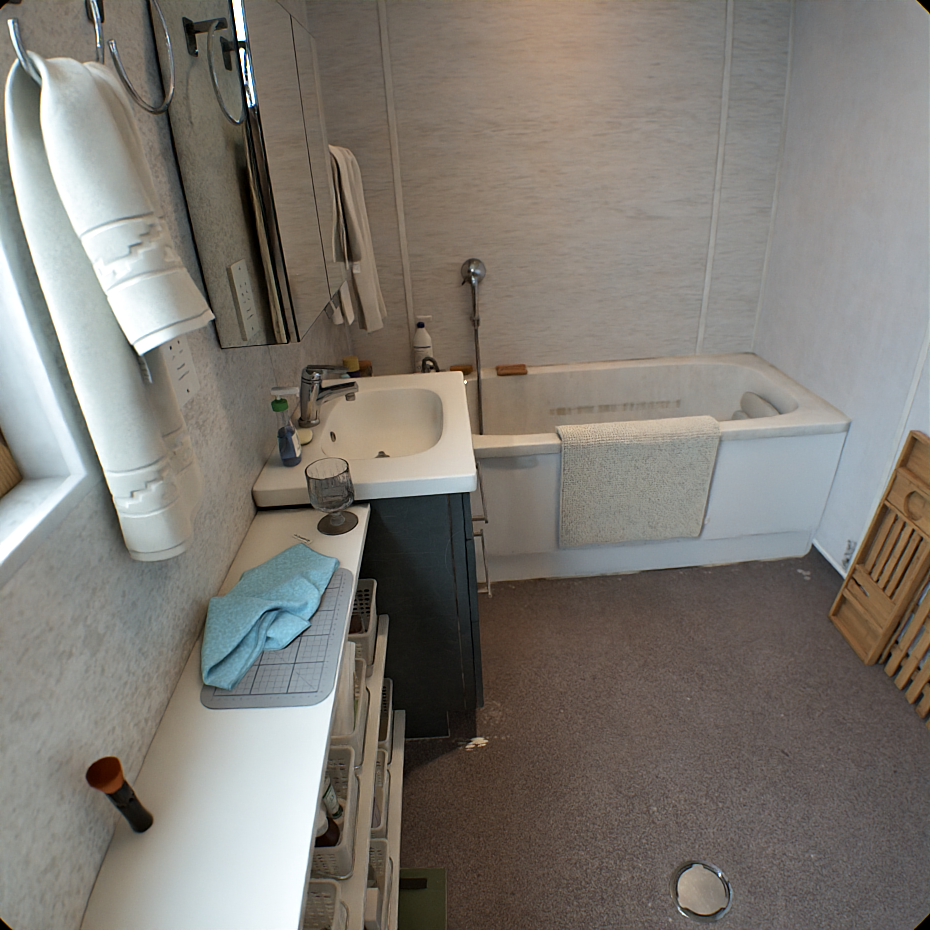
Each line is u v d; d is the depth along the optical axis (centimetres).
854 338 168.4
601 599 190.2
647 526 186.2
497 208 201.7
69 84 41.9
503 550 192.8
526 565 197.7
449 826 126.3
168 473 61.3
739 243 210.7
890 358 153.3
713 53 177.5
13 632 44.7
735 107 186.4
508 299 218.3
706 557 199.9
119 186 46.5
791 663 160.1
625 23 172.7
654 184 199.3
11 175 46.2
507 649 173.5
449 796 133.0
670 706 151.5
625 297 219.9
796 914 101.2
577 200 201.4
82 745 51.8
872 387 162.3
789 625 173.2
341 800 84.4
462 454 114.2
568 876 114.6
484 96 183.2
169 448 67.5
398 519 112.3
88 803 51.0
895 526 146.9
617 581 197.6
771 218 206.0
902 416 150.2
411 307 217.9
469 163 193.8
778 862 111.8
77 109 42.5
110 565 60.6
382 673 110.2
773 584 190.3
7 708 42.6
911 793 119.5
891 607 147.2
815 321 187.9
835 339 178.0
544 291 217.4
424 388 148.9
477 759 141.6
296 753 62.9
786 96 184.2
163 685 69.2
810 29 163.1
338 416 142.5
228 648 75.0
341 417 144.1
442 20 170.9
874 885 102.4
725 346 231.6
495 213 202.5
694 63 179.1
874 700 145.0
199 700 69.9
